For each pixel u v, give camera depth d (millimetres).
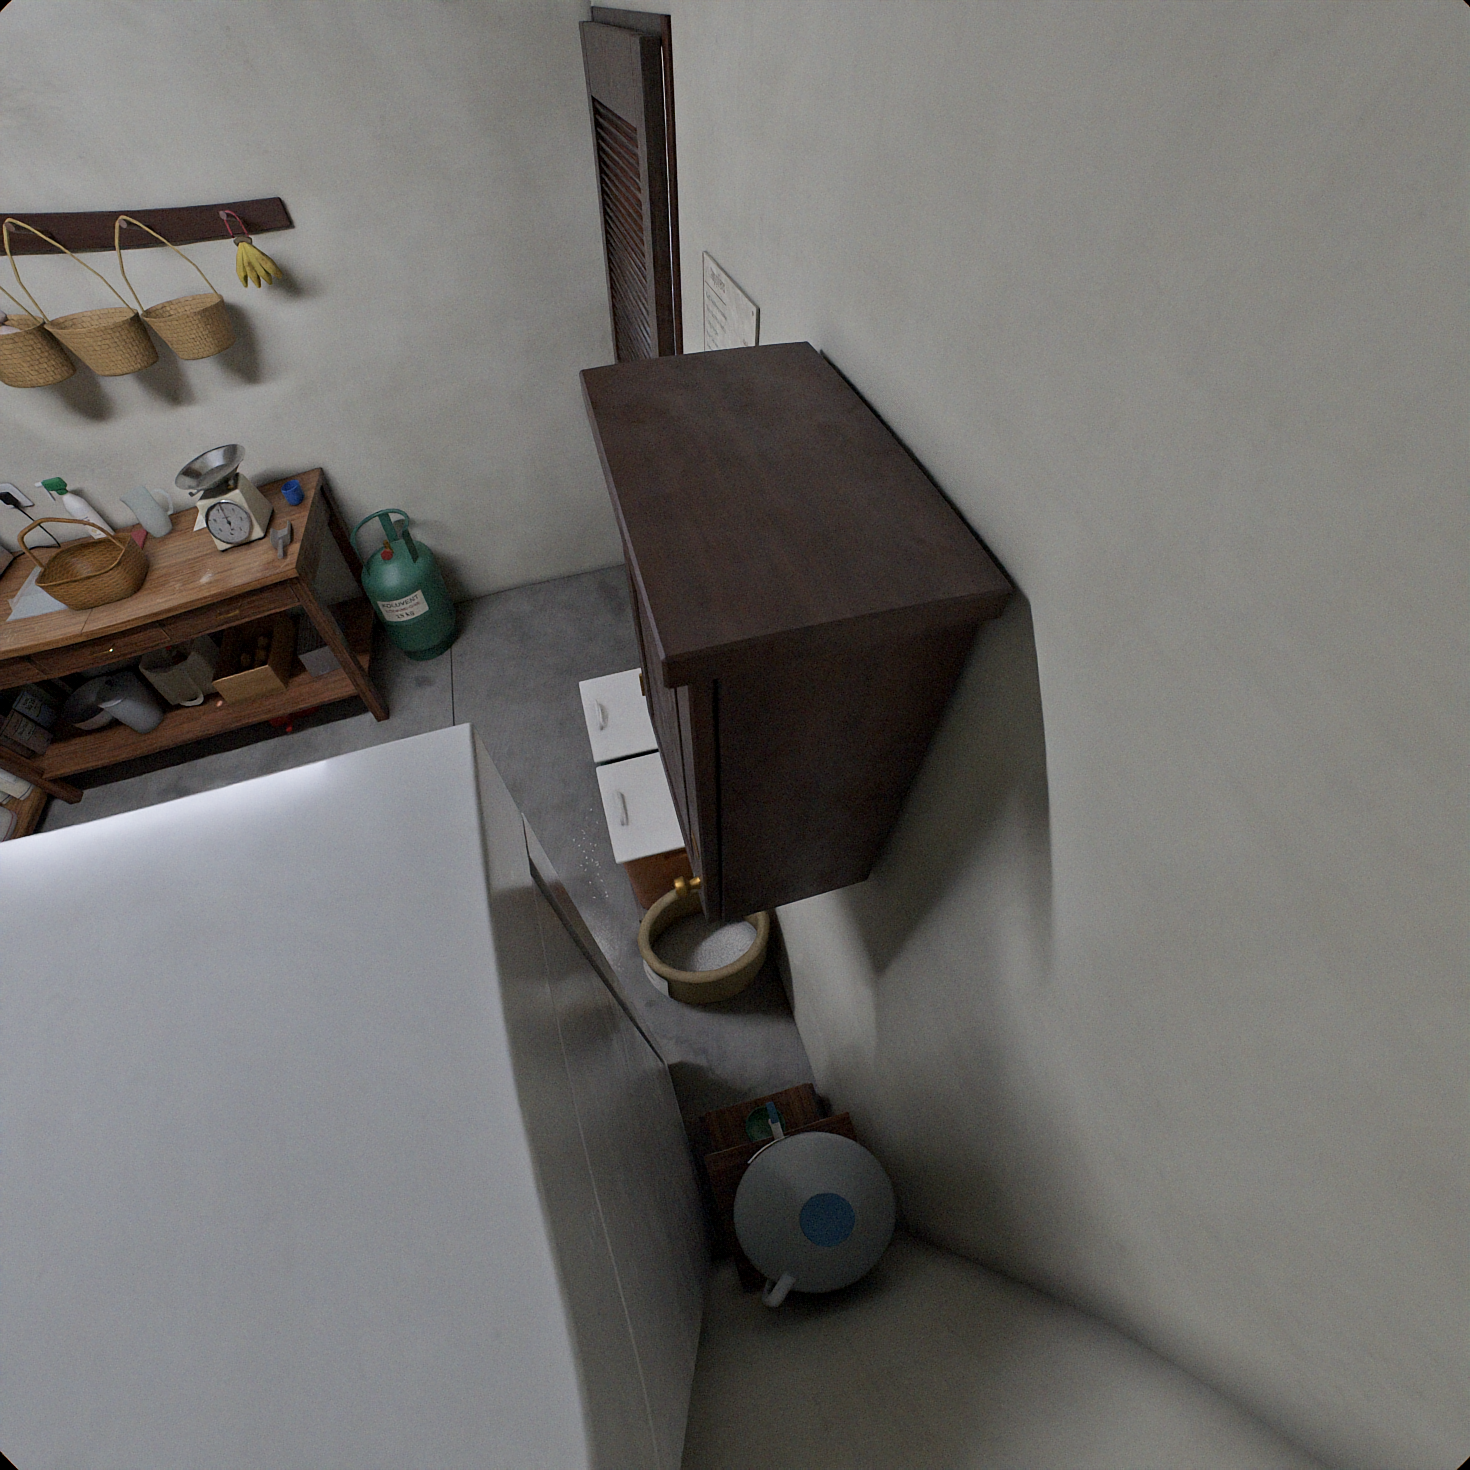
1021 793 529
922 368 505
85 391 1681
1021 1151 630
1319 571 234
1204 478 281
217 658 2303
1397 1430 271
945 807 676
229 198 1458
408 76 1385
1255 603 271
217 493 1790
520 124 1535
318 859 413
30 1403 247
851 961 1172
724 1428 552
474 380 2153
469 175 1600
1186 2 222
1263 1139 310
